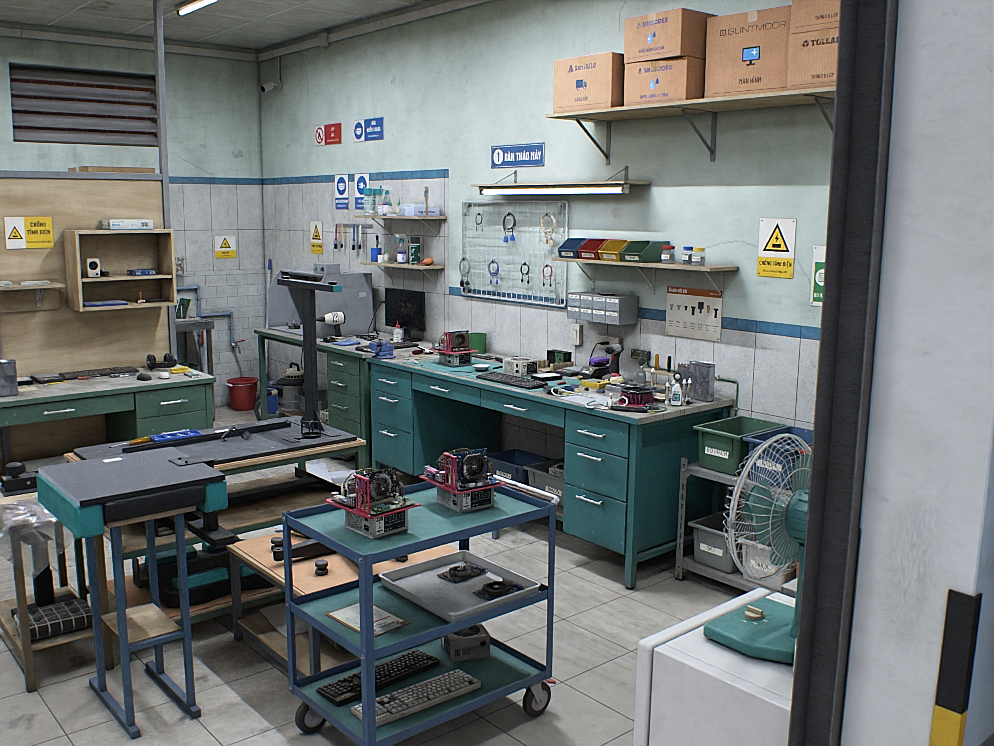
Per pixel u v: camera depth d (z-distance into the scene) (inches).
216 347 328.31
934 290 55.46
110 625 127.72
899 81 55.61
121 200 218.97
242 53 318.02
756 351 180.63
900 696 59.91
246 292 332.78
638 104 181.27
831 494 63.60
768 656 76.78
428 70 250.02
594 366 206.25
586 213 211.30
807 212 168.84
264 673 141.08
